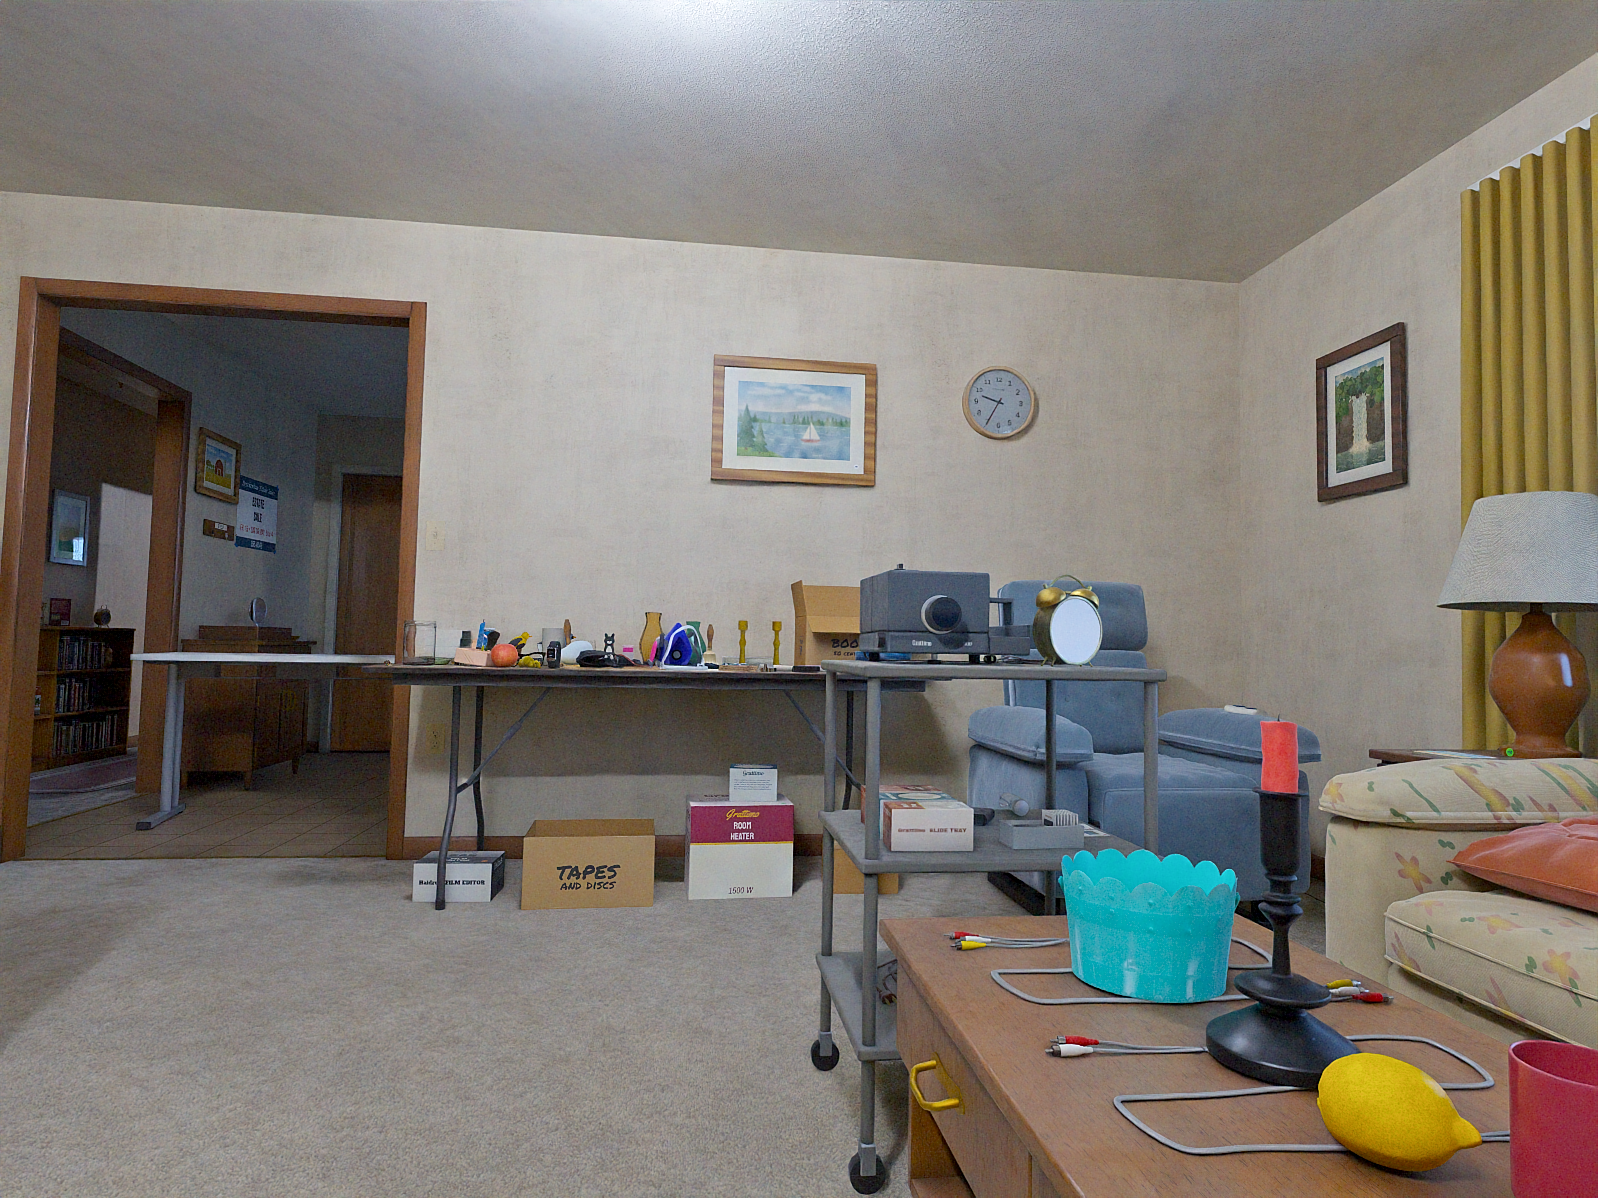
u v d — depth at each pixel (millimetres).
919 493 3887
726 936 2689
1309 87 2697
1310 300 3652
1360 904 1770
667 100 2822
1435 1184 676
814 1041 1985
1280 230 3607
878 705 1476
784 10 2413
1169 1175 681
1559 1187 628
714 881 3080
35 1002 2112
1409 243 3157
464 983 2279
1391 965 1736
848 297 3893
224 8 2446
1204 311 4101
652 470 3748
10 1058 1835
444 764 3583
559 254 3745
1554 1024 1370
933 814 1530
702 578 3751
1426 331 3074
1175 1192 660
